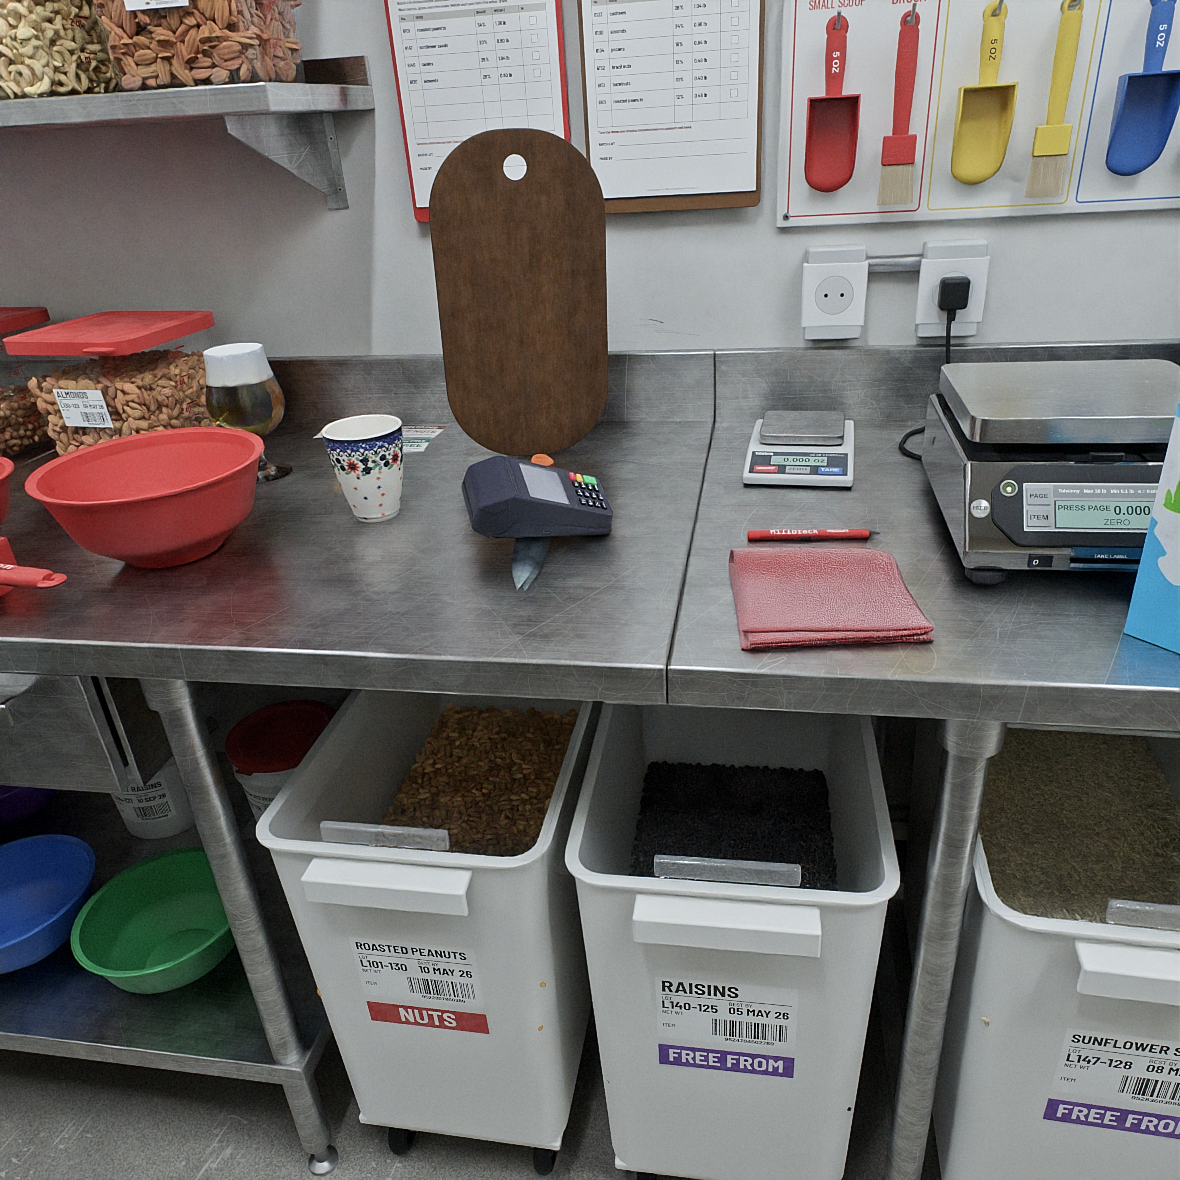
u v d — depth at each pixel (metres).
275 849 0.993
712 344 1.325
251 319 1.429
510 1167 1.298
